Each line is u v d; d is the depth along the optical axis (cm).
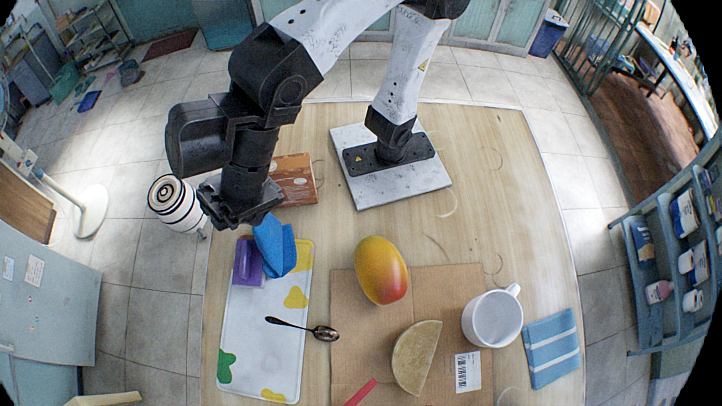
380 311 49.5
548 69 194.4
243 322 48.9
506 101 173.5
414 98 45.3
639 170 150.6
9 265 56.4
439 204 58.7
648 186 144.1
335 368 45.3
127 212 142.6
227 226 34.6
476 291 50.3
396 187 59.4
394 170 61.1
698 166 61.4
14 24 101.9
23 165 79.5
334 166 63.0
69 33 174.7
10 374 40.1
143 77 198.2
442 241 55.2
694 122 175.3
